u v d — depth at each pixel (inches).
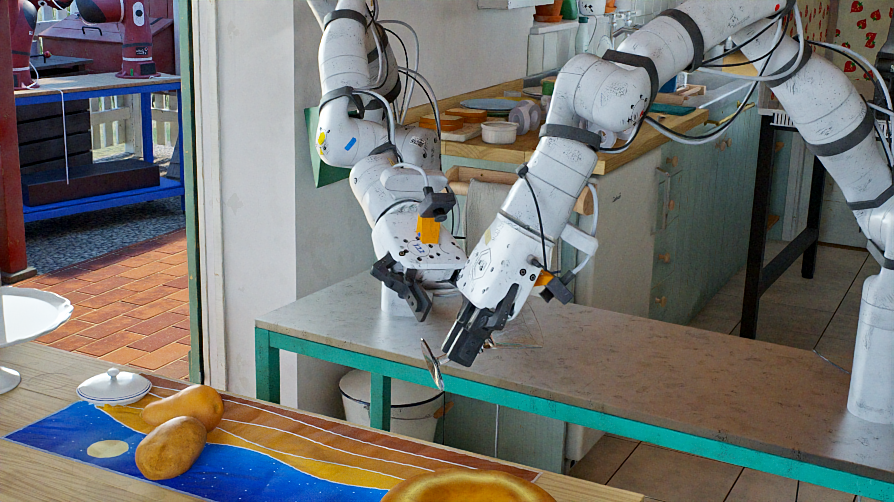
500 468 59.38
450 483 51.77
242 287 114.74
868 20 181.13
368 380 116.80
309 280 113.46
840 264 201.85
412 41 124.94
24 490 55.66
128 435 61.82
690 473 123.30
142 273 185.75
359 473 58.41
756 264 157.57
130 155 274.47
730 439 63.43
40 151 221.09
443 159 117.36
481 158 114.76
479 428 123.02
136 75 212.61
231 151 111.39
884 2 179.37
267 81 107.58
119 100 272.63
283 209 110.20
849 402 66.70
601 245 115.42
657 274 141.68
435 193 55.61
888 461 60.45
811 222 190.60
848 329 169.09
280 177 109.48
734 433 63.36
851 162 61.72
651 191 128.43
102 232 208.57
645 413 65.74
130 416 64.15
